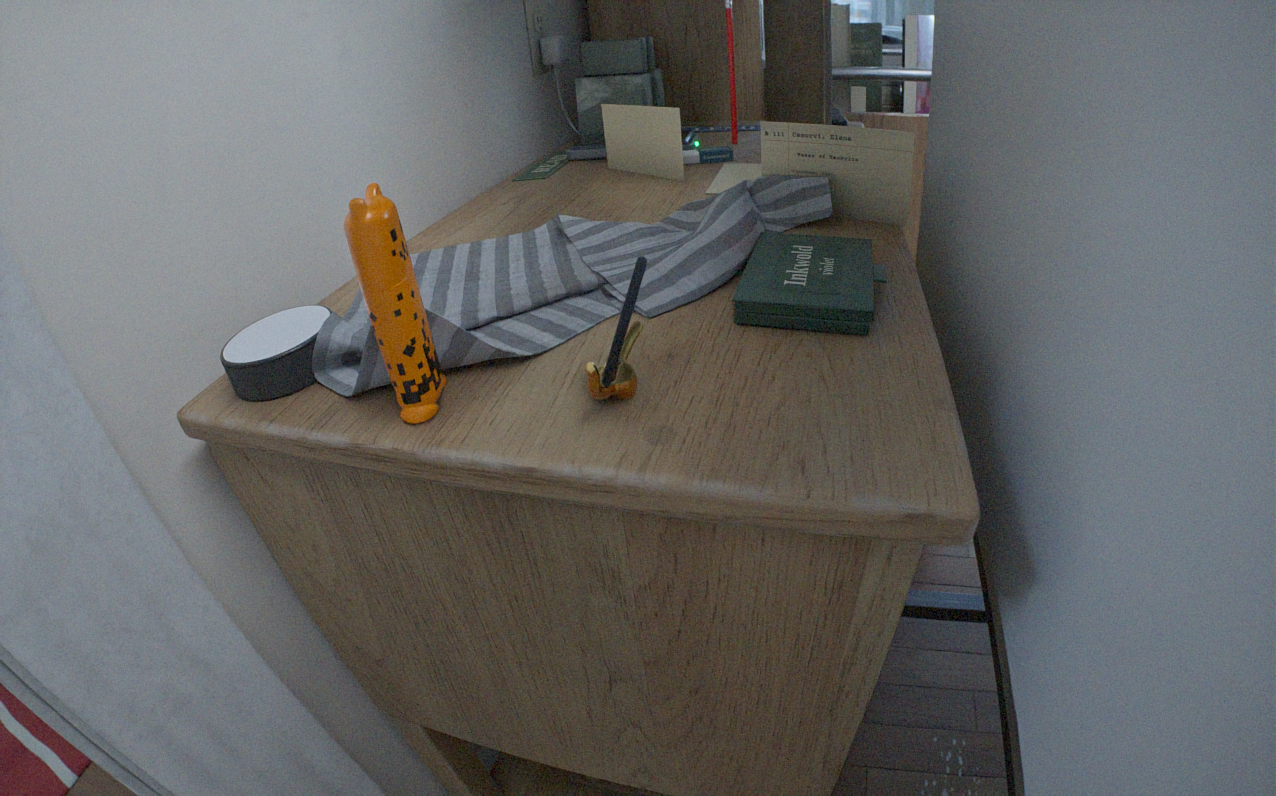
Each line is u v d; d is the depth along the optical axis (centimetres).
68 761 90.4
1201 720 11.5
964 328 42.4
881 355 29.8
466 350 31.2
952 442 23.8
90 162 27.2
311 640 48.7
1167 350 15.7
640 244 43.9
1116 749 15.3
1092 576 19.5
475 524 30.9
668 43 89.7
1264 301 10.9
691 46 89.0
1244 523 11.3
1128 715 15.1
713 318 34.7
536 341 34.3
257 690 40.3
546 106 85.3
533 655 37.4
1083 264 22.1
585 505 26.0
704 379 29.6
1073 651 20.0
